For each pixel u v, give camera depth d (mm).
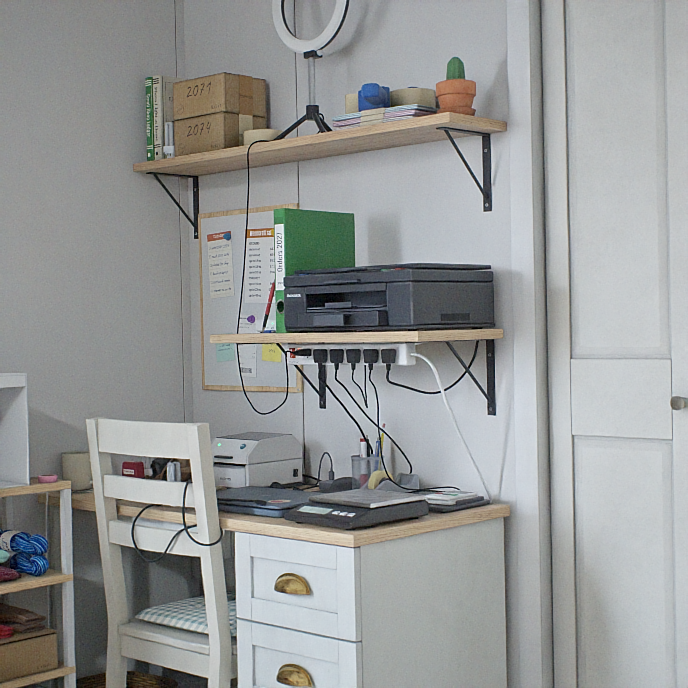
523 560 2935
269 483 3267
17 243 3321
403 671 2690
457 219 3055
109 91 3533
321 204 3360
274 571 2757
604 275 2828
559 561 2926
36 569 3042
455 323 2832
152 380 3634
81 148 3466
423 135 2988
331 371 3351
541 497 2922
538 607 2916
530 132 2901
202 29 3665
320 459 3386
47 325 3385
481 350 3016
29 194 3348
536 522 2914
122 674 3097
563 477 2913
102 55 3517
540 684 2919
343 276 2858
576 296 2883
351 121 3018
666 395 2730
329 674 2652
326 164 3345
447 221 3076
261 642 2779
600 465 2847
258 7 3505
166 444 2864
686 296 2693
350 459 3312
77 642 3385
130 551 3511
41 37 3377
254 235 3518
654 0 2728
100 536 3087
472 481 3044
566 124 2889
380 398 3236
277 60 3459
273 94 3473
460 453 3066
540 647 2917
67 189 3433
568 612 2913
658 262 2737
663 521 2744
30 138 3351
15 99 3320
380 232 3222
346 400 3317
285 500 2905
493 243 2985
